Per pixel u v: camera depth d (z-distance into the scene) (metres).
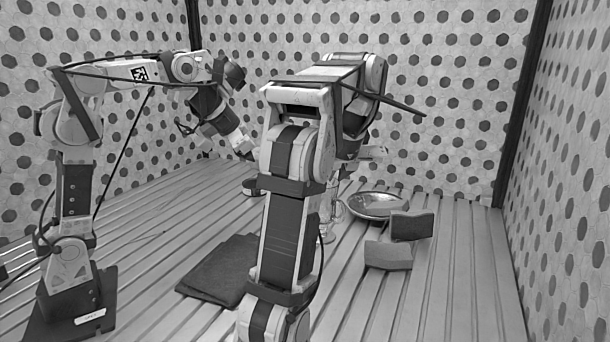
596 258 0.377
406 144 1.050
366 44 0.998
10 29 0.727
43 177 0.833
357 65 0.427
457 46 0.907
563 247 0.476
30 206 0.816
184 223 0.879
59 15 0.810
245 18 1.123
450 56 0.922
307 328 0.416
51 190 0.855
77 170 0.518
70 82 0.474
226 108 0.675
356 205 0.965
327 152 0.376
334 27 1.019
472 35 0.886
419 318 0.587
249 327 0.386
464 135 0.975
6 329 0.555
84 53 0.877
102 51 0.920
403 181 1.094
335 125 0.384
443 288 0.659
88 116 0.500
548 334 0.477
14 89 0.751
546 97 0.698
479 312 0.602
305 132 0.370
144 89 1.062
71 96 0.479
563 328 0.432
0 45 0.716
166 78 0.576
